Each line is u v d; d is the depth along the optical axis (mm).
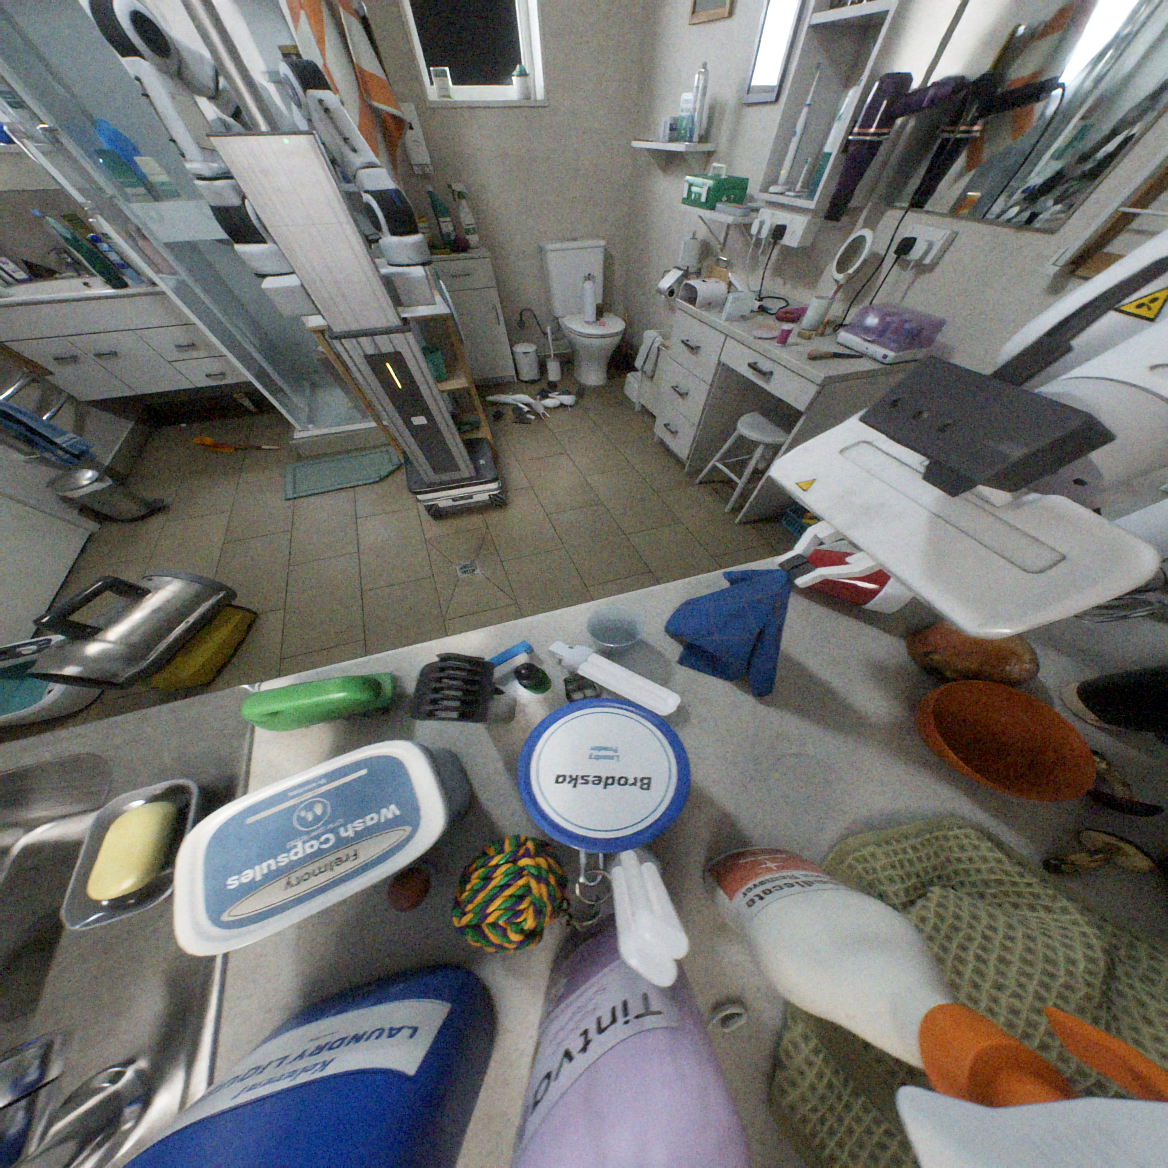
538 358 2742
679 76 1496
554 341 2669
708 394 1515
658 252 2029
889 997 138
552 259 2108
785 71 1152
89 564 1596
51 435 1561
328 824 229
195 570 1569
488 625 1388
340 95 1022
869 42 956
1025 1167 84
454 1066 185
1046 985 214
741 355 1261
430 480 1520
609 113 1764
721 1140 116
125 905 266
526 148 1791
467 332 2255
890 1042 134
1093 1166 82
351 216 790
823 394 1074
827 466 239
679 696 365
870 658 389
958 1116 95
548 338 2638
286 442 2180
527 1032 233
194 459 2080
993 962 225
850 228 1163
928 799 309
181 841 292
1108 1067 113
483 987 239
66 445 1603
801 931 176
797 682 373
